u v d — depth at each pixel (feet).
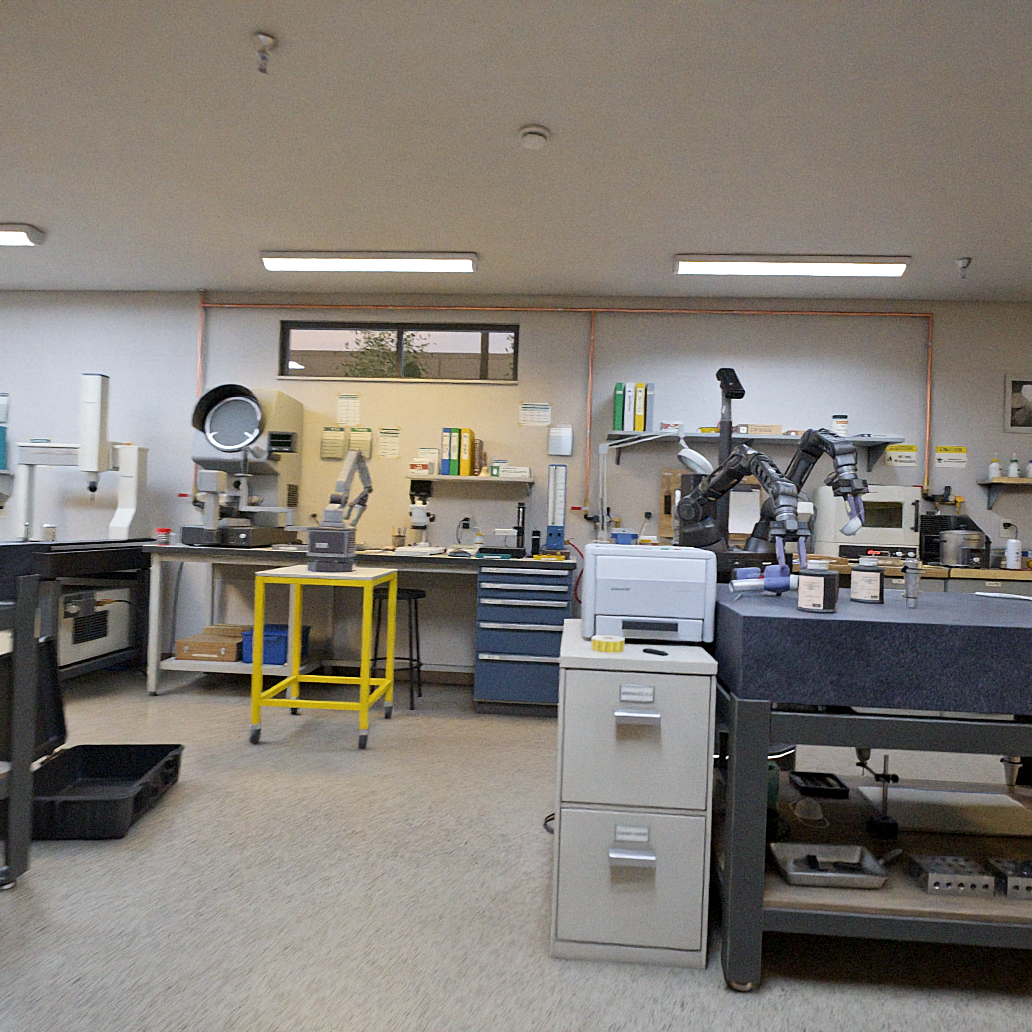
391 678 12.464
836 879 5.649
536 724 12.475
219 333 15.753
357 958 5.720
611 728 5.791
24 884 6.629
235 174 10.190
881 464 14.699
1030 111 7.979
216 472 12.990
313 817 8.345
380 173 10.022
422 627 15.382
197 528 13.347
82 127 9.035
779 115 8.259
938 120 8.231
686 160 9.367
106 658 13.967
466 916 6.384
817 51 7.119
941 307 14.628
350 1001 5.209
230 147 9.430
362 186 10.440
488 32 7.019
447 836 7.976
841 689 5.412
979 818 7.037
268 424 13.850
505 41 7.144
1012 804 7.414
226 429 13.851
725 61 7.330
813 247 12.110
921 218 10.829
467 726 12.211
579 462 15.155
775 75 7.527
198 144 9.377
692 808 5.740
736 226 11.378
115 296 15.936
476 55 7.378
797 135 8.667
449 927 6.202
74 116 8.782
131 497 14.646
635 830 5.766
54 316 16.039
